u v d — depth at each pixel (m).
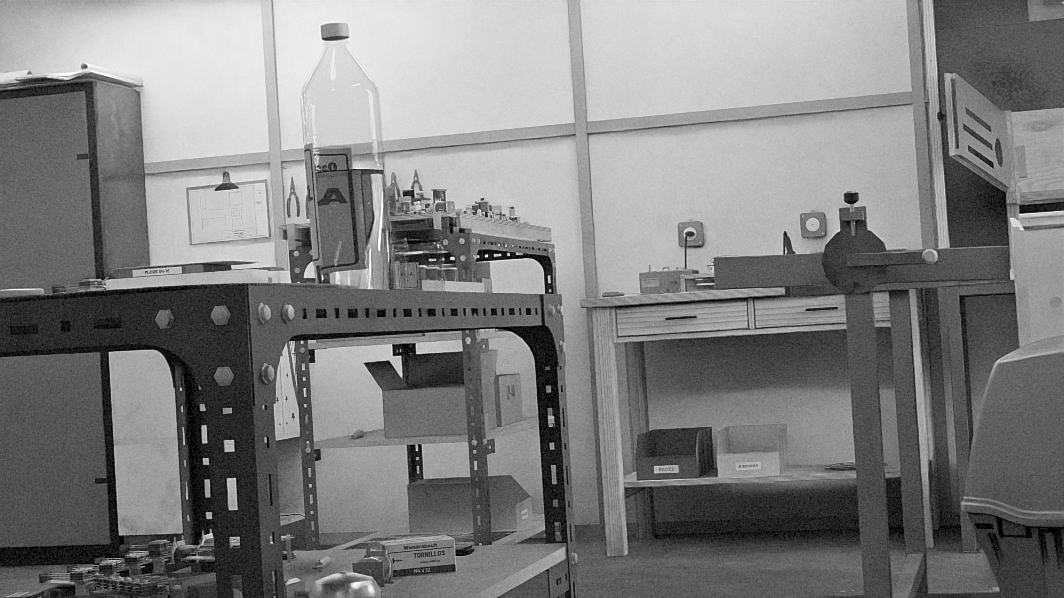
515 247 5.365
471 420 4.902
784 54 6.317
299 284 1.560
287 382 6.607
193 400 2.487
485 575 2.070
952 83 5.441
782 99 6.318
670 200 6.423
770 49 6.331
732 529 6.341
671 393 6.418
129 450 6.465
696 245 6.356
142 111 6.978
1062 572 1.736
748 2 6.352
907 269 3.309
